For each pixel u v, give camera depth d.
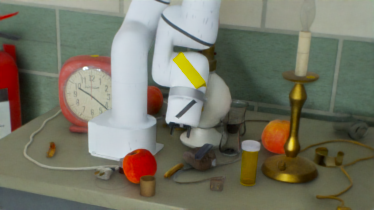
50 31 2.060
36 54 2.106
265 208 1.362
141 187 1.390
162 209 1.366
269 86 1.887
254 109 1.929
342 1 1.742
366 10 1.731
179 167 1.508
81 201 1.428
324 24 1.777
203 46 1.471
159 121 1.804
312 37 1.799
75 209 1.492
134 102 1.525
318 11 1.771
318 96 1.851
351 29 1.759
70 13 2.014
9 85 2.032
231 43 1.879
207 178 1.471
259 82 1.892
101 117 1.594
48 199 1.507
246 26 1.850
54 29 2.052
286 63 1.847
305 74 1.428
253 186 1.454
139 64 1.493
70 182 1.444
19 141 1.645
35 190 1.459
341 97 1.831
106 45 2.012
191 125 1.491
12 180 1.470
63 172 1.490
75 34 2.034
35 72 2.133
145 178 1.408
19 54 2.126
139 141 1.543
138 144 1.544
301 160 1.500
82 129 1.703
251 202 1.384
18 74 2.073
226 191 1.427
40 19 2.056
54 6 2.026
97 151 1.573
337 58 1.799
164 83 1.510
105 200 1.406
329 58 1.804
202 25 1.440
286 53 1.837
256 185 1.459
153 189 1.391
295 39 1.816
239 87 1.917
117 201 1.397
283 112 1.901
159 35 1.466
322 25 1.780
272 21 1.820
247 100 1.923
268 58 1.859
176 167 1.496
